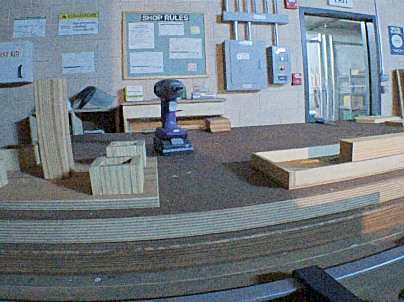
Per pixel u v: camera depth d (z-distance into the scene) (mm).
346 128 1072
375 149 496
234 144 840
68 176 452
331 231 283
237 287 217
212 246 254
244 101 2734
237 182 480
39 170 500
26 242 318
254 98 2754
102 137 1033
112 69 2453
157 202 374
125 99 2497
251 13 2585
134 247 241
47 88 435
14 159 488
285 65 2673
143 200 370
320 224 279
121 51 2458
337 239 286
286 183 438
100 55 2420
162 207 374
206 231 371
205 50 2601
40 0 2253
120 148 526
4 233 310
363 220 292
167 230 359
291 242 272
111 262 233
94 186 375
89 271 229
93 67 2413
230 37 2662
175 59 2556
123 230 347
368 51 3164
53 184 418
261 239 264
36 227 321
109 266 233
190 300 186
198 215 367
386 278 203
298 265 246
